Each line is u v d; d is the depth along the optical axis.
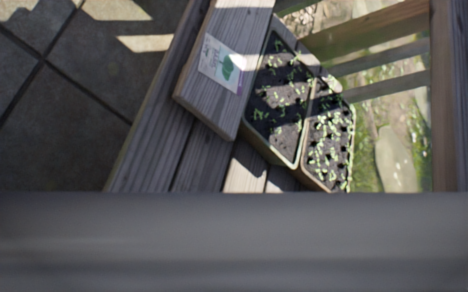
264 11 0.983
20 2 0.939
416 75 1.117
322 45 1.363
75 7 1.033
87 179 0.931
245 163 0.888
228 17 0.888
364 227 0.050
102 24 1.069
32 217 0.052
